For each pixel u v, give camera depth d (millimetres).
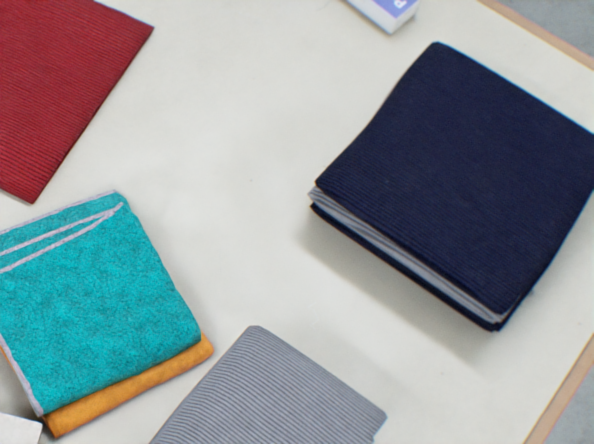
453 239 1015
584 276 1068
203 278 1067
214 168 1113
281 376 937
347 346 1040
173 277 1068
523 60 1165
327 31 1177
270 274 1069
